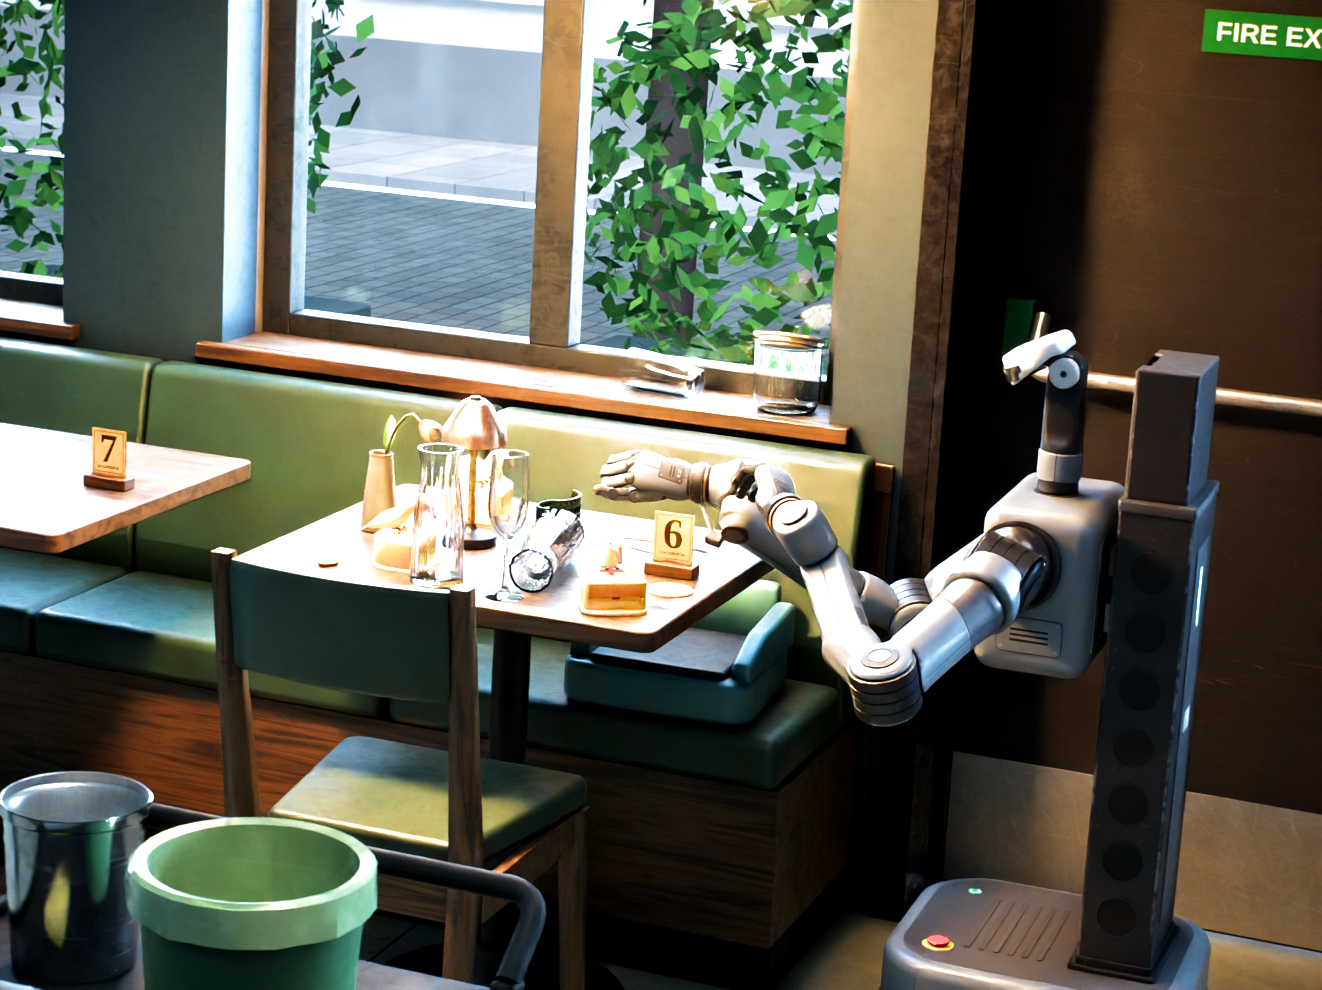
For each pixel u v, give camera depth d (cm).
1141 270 470.1
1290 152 457.1
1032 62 470.2
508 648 429.8
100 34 512.7
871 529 474.7
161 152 512.7
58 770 491.7
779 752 438.5
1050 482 402.4
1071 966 406.7
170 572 512.8
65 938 232.9
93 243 522.0
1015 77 471.8
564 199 500.8
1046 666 396.3
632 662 445.7
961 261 463.4
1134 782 399.0
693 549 436.1
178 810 254.1
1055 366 398.1
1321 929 480.6
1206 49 458.7
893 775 481.7
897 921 486.8
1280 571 471.3
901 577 474.1
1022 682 492.3
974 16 450.6
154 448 484.2
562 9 493.8
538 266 505.2
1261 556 472.0
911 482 470.1
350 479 497.4
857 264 466.8
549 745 451.9
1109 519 399.0
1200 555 396.8
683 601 406.2
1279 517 469.5
